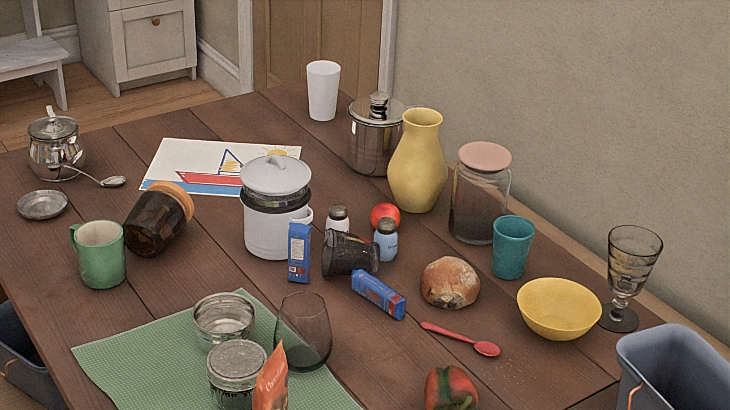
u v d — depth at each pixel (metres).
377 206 1.713
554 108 2.237
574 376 1.419
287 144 1.989
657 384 1.345
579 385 1.403
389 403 1.354
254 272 1.604
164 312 1.504
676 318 2.026
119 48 3.661
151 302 1.524
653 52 1.939
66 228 1.689
